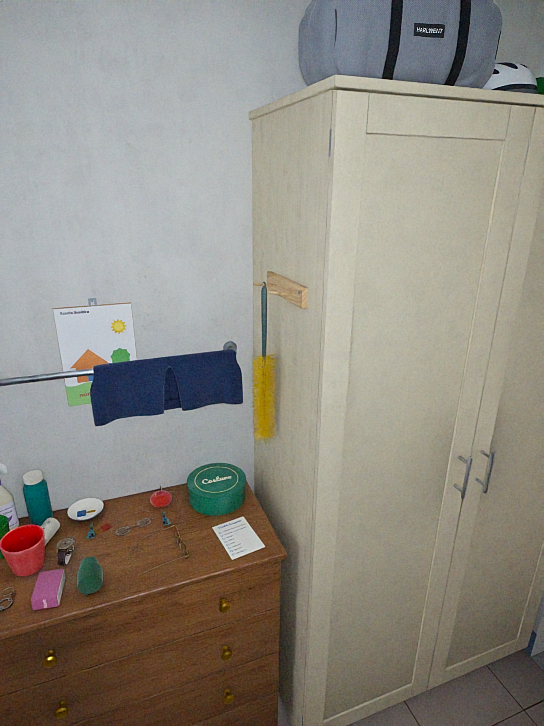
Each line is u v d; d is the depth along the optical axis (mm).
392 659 1580
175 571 1252
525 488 1519
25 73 1089
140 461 1537
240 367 1552
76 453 1449
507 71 1213
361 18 979
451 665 1733
